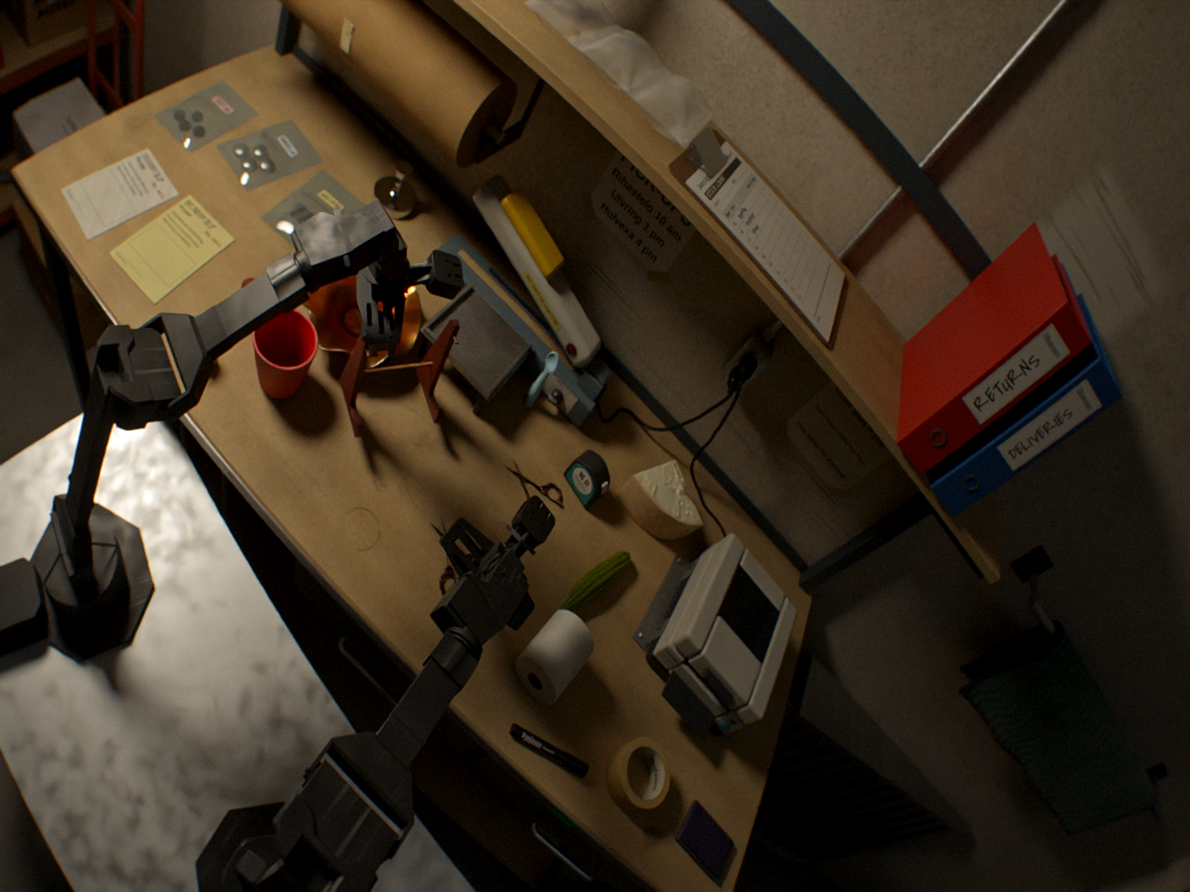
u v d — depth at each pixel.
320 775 0.478
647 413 1.358
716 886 0.937
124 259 0.910
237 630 0.871
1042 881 1.487
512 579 0.703
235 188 1.090
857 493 1.210
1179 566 0.849
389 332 0.762
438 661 0.604
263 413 0.933
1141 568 0.906
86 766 0.675
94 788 0.669
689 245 1.134
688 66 0.957
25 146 1.239
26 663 0.682
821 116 0.888
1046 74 0.664
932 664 1.321
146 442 0.914
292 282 0.642
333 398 1.008
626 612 1.103
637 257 1.206
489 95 0.944
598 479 1.118
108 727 0.714
